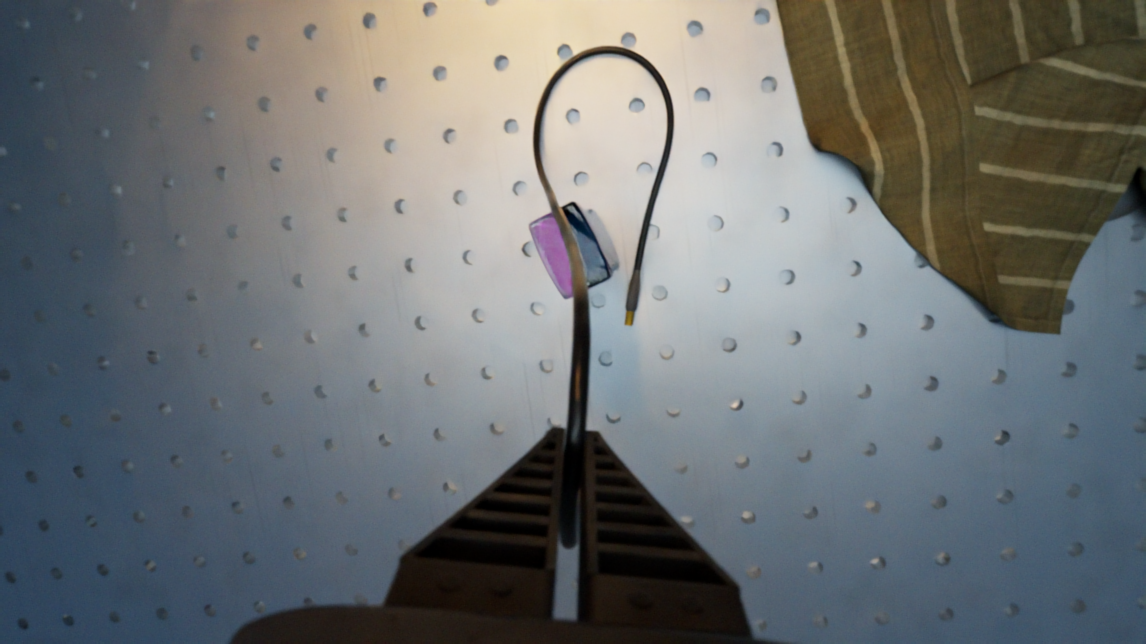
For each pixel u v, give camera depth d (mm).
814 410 502
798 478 512
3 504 595
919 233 471
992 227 467
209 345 550
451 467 542
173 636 595
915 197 465
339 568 567
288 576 573
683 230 494
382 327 531
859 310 488
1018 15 447
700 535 527
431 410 537
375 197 516
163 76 520
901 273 481
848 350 493
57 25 523
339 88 506
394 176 512
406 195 513
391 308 528
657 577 133
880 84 461
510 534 132
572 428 176
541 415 527
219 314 545
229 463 564
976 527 502
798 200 481
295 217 525
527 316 516
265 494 564
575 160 495
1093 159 415
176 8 511
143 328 554
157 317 551
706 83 477
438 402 535
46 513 591
